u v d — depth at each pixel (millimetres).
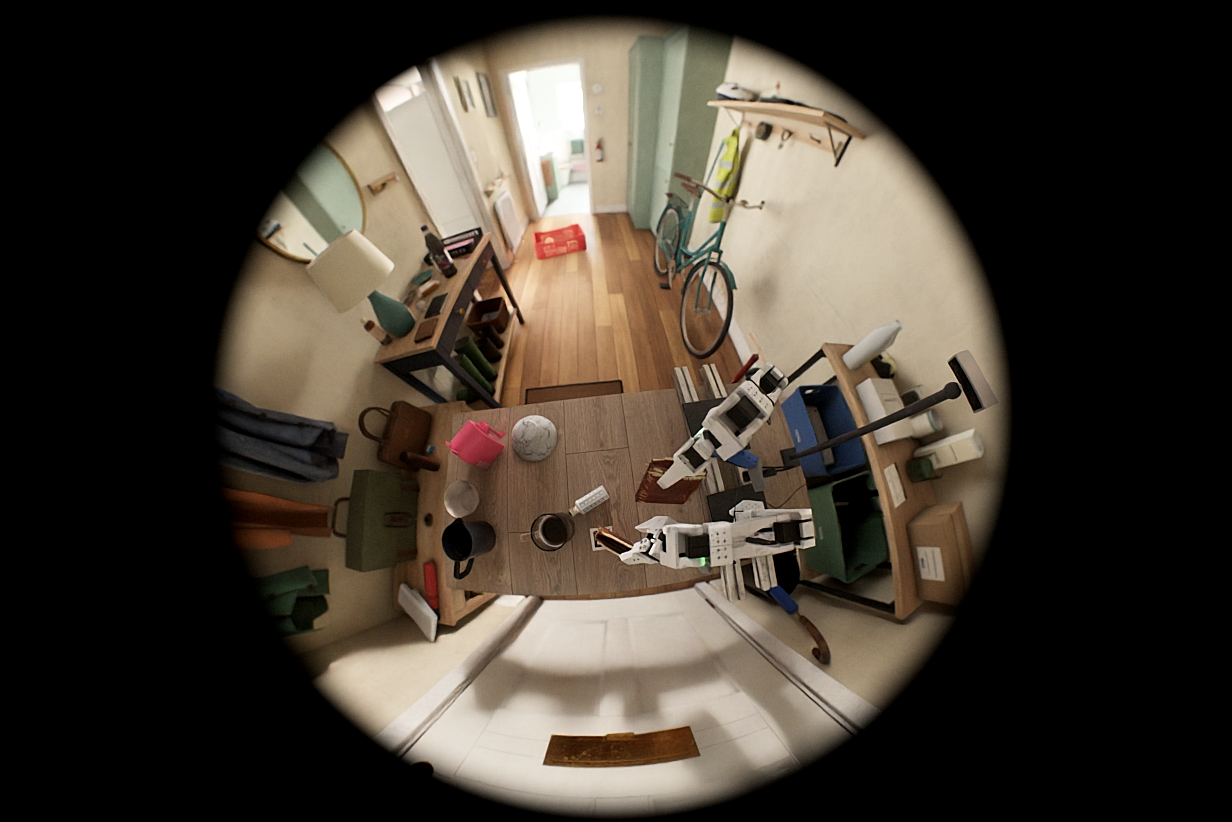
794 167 624
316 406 443
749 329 1456
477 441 479
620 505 523
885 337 380
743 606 704
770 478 533
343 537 444
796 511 238
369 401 682
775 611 591
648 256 2196
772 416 603
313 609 253
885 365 484
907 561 288
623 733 231
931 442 374
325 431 414
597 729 251
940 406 341
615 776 142
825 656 264
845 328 697
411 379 886
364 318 573
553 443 567
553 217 2782
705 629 615
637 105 1152
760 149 755
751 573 731
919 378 408
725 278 1047
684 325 1653
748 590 834
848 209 485
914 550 286
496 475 553
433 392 1053
